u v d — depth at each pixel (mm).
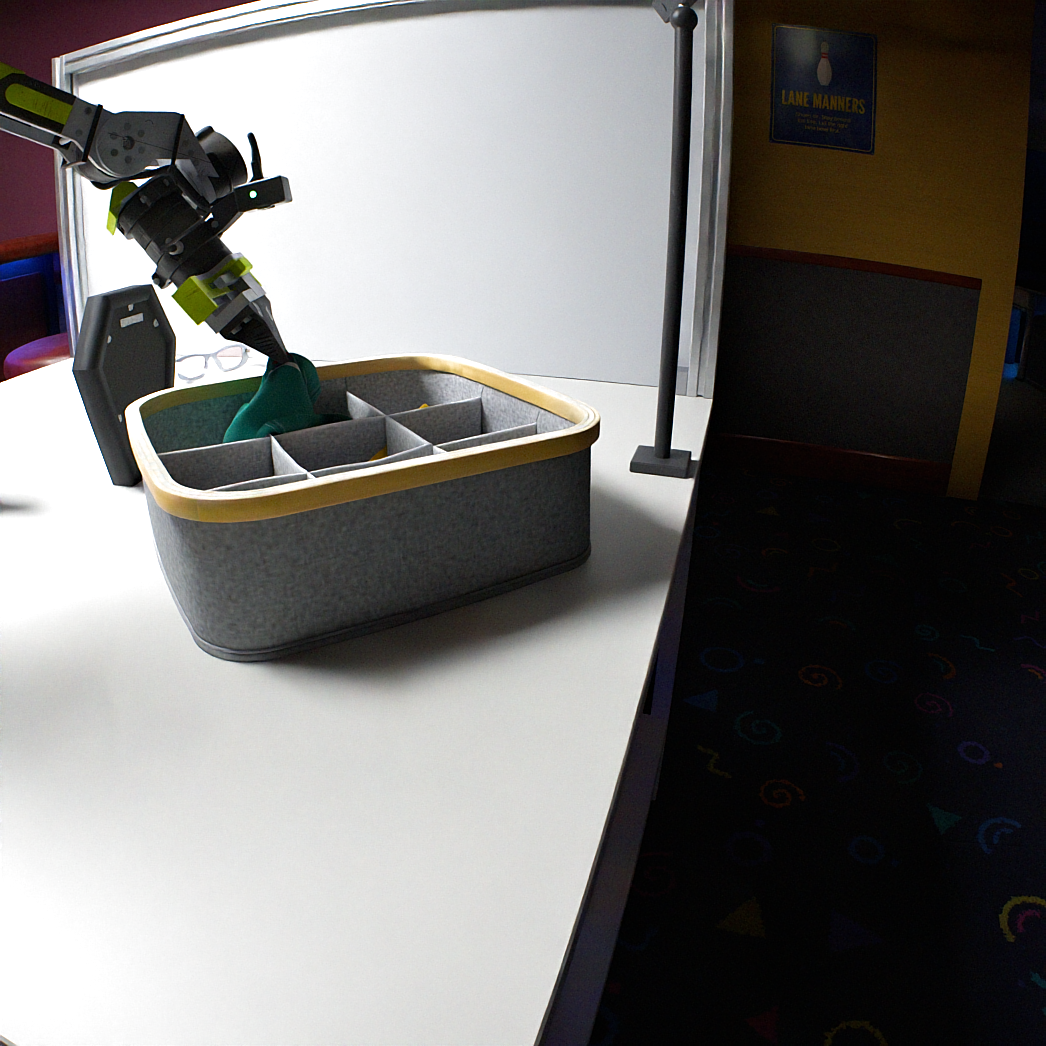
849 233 2670
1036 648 1866
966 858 1211
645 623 516
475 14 973
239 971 259
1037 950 987
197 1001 242
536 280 1116
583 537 588
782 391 2996
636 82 959
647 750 1224
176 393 648
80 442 869
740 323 2942
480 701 434
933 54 2273
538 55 978
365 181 1124
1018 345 6064
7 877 280
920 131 2419
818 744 1557
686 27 614
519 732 410
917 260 2624
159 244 564
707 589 2200
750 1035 932
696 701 1710
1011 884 1133
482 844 334
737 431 3118
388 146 1091
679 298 725
